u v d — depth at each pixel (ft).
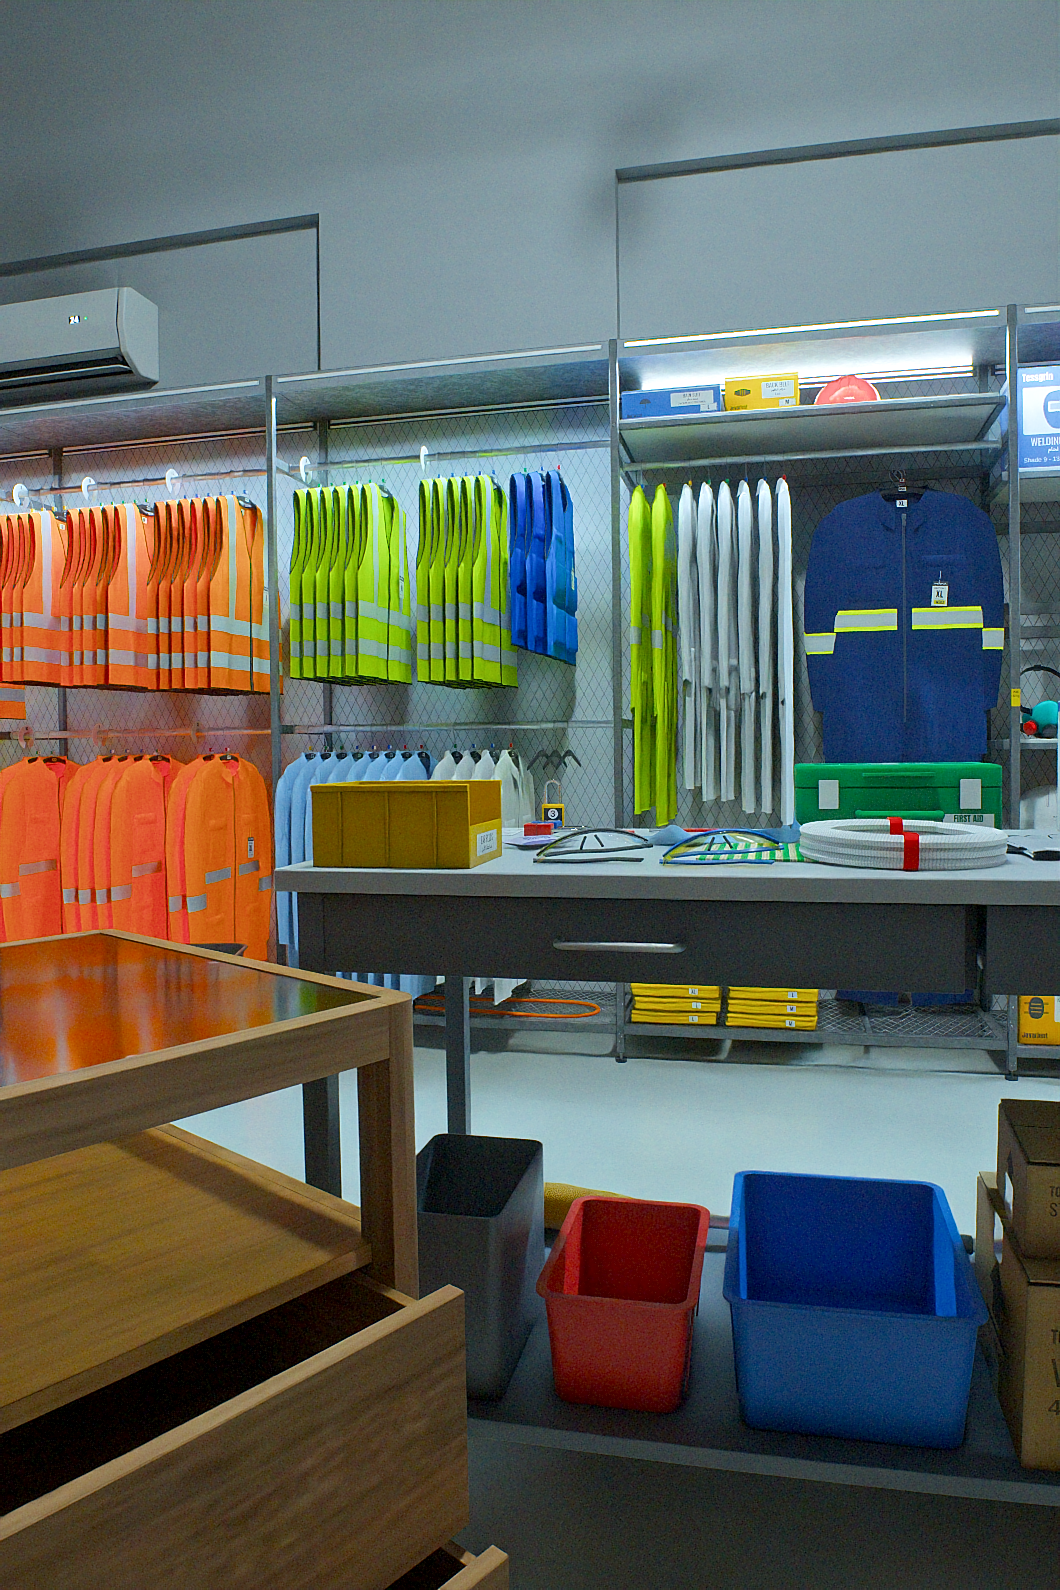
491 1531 4.250
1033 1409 3.720
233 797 12.156
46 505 13.399
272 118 12.898
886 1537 4.159
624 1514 4.339
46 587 12.158
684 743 10.644
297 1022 2.672
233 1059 2.486
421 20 12.415
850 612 10.739
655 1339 4.090
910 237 11.494
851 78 11.341
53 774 12.584
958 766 4.901
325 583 11.105
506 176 12.261
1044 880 3.511
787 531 9.777
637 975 3.910
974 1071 10.270
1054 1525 4.181
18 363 13.370
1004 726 11.281
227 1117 9.288
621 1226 5.012
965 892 3.569
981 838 3.827
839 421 10.359
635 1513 4.343
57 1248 2.900
